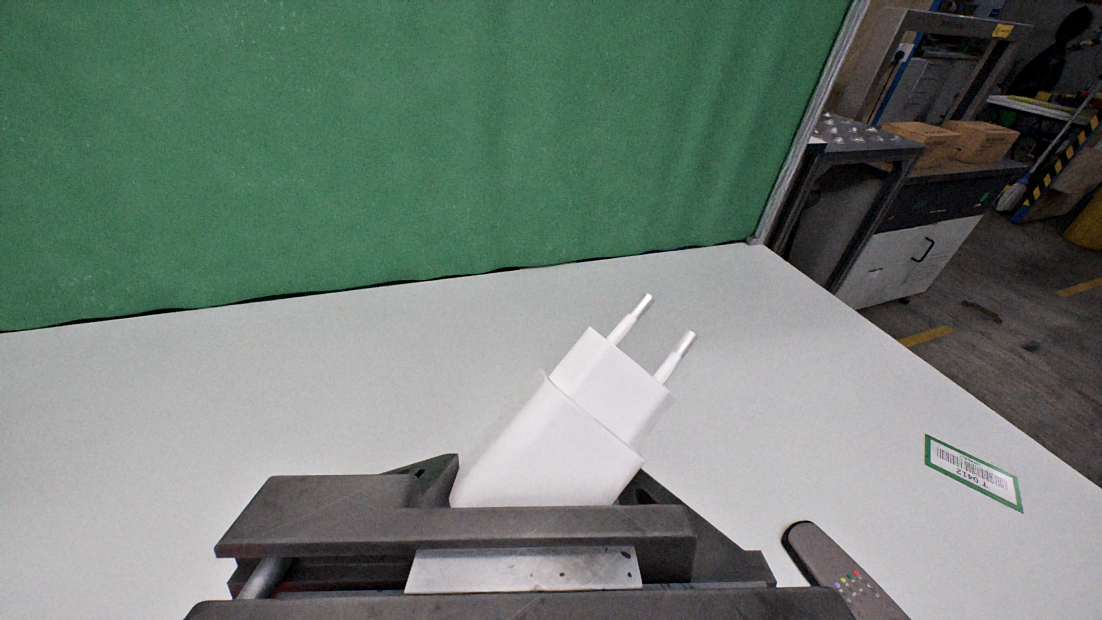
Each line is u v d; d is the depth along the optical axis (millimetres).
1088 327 2230
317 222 632
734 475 507
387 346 618
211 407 511
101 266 570
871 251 1705
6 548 379
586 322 704
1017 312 2279
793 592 70
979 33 1591
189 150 531
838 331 752
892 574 435
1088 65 4804
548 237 789
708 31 672
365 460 477
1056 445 1570
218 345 588
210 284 628
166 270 598
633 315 127
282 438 488
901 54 1994
